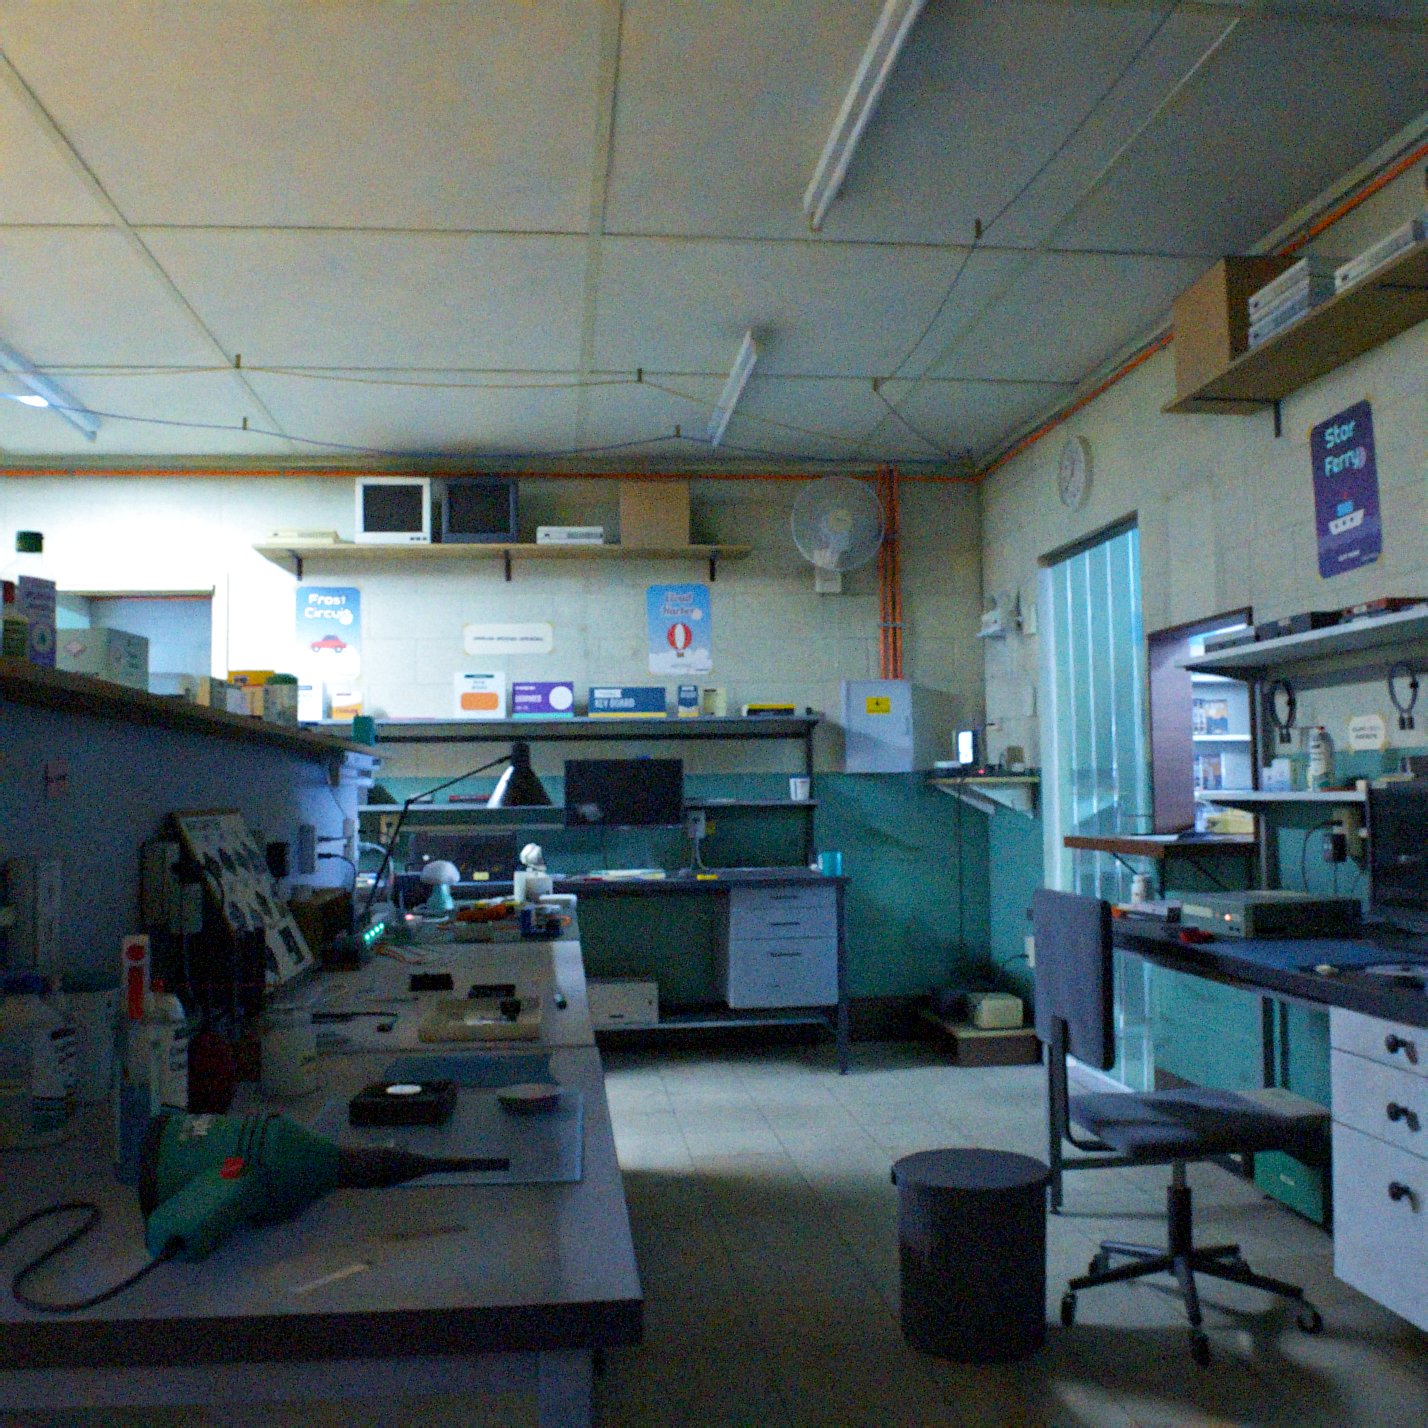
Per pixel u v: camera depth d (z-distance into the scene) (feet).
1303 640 10.167
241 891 7.389
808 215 11.650
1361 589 10.893
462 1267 3.097
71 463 19.286
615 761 18.821
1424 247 8.596
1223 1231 11.206
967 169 10.785
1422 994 6.752
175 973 7.079
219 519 19.561
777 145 10.350
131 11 8.314
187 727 6.905
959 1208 8.786
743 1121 15.403
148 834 6.639
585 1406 2.924
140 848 6.505
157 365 15.364
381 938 9.437
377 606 19.740
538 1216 3.474
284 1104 4.762
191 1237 2.950
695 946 19.961
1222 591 13.229
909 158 10.587
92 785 5.826
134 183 10.731
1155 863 14.783
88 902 5.755
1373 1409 7.859
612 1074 18.085
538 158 10.503
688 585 20.250
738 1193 12.623
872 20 8.626
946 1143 14.281
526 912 10.340
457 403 17.172
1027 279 13.181
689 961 19.936
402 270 12.732
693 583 20.265
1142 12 8.526
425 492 19.052
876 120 9.965
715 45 8.909
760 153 10.480
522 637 19.934
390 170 10.649
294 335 14.478
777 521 20.459
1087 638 20.892
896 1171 9.204
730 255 12.518
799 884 17.796
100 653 5.126
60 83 9.144
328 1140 3.476
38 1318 2.770
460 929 10.162
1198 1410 7.951
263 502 19.651
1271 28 8.694
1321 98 9.608
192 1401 2.852
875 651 20.508
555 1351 2.925
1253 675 12.340
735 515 20.393
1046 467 17.984
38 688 4.330
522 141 10.216
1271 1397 8.083
